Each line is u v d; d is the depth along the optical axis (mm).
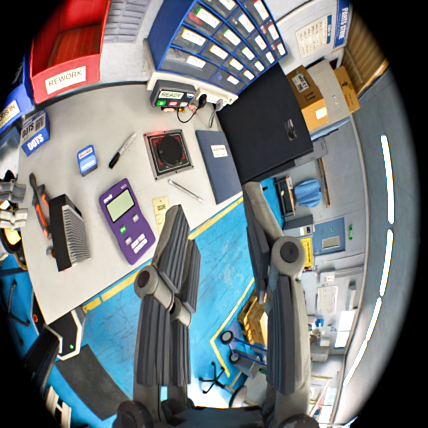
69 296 198
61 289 184
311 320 3359
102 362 651
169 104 393
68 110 226
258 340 1712
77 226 204
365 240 1761
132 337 920
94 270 266
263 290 69
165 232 80
